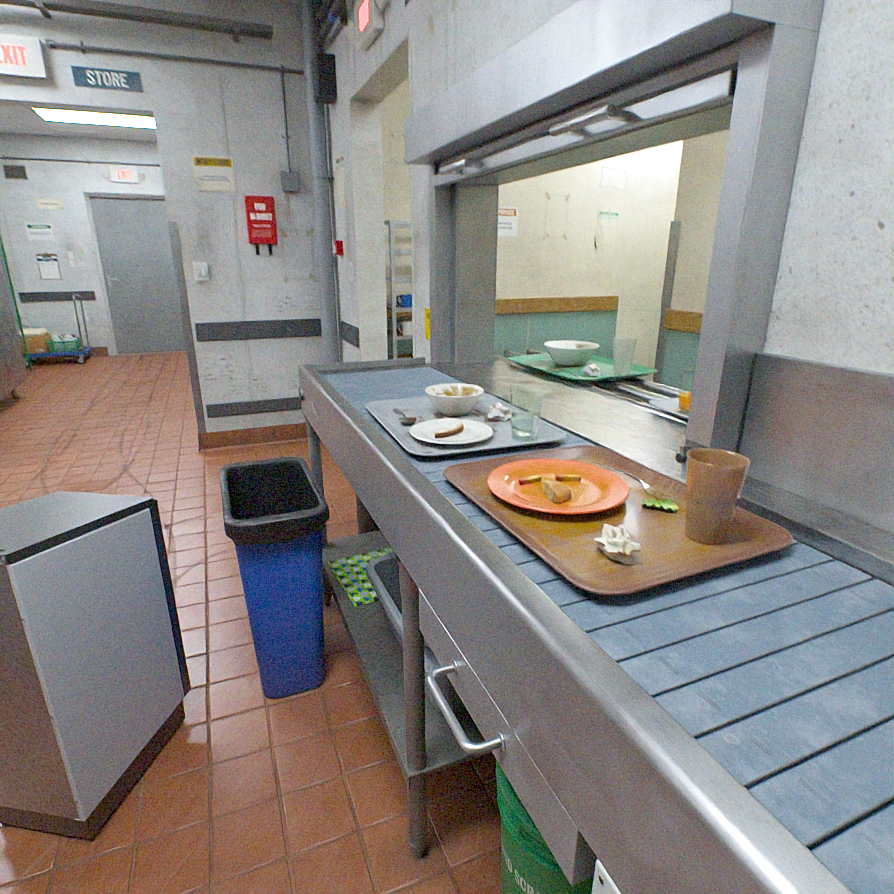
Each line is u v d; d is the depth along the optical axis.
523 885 1.005
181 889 1.180
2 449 3.932
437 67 1.927
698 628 0.594
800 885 0.321
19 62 2.919
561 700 0.523
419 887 1.187
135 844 1.274
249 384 3.897
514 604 0.596
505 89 1.224
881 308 0.743
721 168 3.040
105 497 1.407
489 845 1.274
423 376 1.877
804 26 0.758
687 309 3.379
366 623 1.624
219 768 1.466
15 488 3.261
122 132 6.713
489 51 1.594
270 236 3.636
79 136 6.917
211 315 3.678
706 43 0.813
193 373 3.739
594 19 0.938
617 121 1.027
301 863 1.235
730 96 0.816
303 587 1.600
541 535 0.788
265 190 3.581
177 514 2.935
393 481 0.972
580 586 0.637
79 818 1.235
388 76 2.583
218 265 3.606
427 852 1.259
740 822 0.358
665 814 0.403
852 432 0.777
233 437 3.954
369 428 1.199
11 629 1.079
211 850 1.262
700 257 3.243
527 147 1.311
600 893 0.496
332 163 3.518
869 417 0.754
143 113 3.296
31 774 1.211
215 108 3.348
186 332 3.649
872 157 0.730
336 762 1.486
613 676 0.486
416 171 2.223
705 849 0.369
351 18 2.780
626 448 1.148
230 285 3.668
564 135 1.177
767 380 0.889
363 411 1.442
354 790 1.408
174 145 3.325
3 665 1.115
